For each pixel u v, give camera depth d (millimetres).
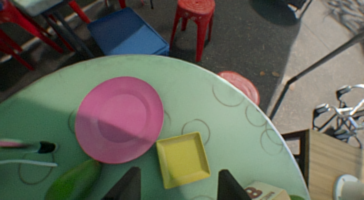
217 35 1425
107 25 913
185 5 885
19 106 247
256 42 1456
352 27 1924
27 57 1098
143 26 937
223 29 1476
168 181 220
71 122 249
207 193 228
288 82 1257
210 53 1311
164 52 893
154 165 237
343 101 1278
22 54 1105
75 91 274
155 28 1375
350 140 1106
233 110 295
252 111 299
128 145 236
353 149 358
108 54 815
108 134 244
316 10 1970
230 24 1528
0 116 235
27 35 1194
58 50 1114
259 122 290
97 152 220
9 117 237
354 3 2331
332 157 342
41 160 216
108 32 887
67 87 275
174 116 277
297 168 258
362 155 353
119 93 276
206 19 912
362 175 329
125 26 923
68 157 224
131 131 251
